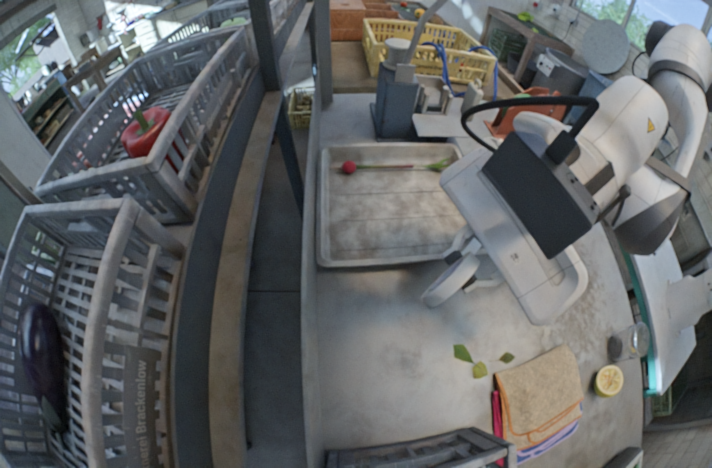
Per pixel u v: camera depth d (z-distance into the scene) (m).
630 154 0.130
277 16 0.611
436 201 0.449
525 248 0.203
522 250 0.204
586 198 0.098
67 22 1.804
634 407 0.164
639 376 0.202
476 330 0.320
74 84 1.740
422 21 0.320
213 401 0.169
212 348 0.200
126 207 0.151
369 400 0.269
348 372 0.292
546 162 0.101
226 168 0.284
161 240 0.196
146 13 2.900
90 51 1.536
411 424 0.247
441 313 0.338
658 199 0.132
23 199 0.936
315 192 0.420
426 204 0.445
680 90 0.101
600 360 0.255
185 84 0.467
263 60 0.387
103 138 0.316
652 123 0.109
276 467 0.683
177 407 0.122
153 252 0.186
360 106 0.613
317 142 0.488
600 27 1.133
